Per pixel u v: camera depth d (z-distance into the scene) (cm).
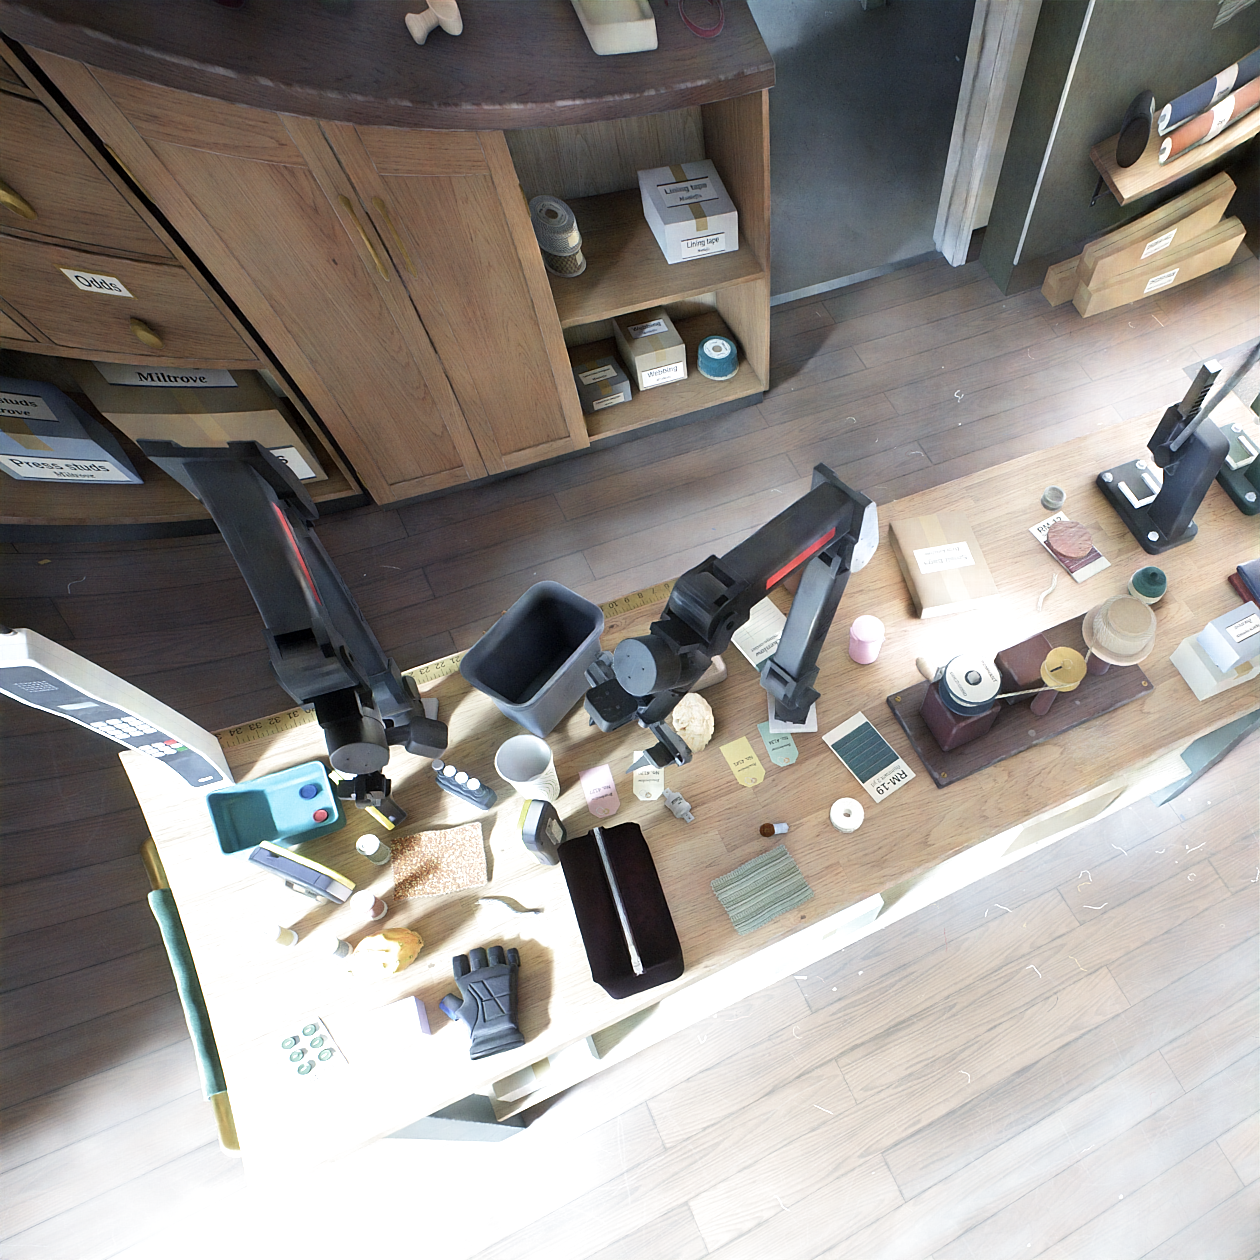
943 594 144.2
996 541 153.8
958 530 149.9
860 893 125.1
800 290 305.5
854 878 126.0
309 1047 109.4
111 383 217.4
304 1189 182.3
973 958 216.6
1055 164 284.6
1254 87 289.1
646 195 231.8
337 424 218.0
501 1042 109.6
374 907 113.6
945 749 132.9
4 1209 180.6
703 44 200.1
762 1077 200.0
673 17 200.8
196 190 183.6
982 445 286.1
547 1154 189.0
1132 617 130.0
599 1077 196.3
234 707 222.1
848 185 328.5
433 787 124.6
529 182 232.7
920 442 283.7
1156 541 154.9
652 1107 195.0
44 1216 180.1
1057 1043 210.4
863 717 136.0
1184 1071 211.1
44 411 224.0
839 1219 190.1
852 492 95.6
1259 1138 206.7
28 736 214.5
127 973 195.9
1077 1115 204.3
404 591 240.8
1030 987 215.2
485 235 199.7
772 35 347.0
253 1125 105.8
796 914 122.9
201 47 175.0
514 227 200.1
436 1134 147.9
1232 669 140.6
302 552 95.7
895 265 315.6
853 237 319.1
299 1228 179.8
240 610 232.9
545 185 234.5
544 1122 191.4
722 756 131.5
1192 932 225.7
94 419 233.1
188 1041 191.4
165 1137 184.7
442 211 194.1
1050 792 135.0
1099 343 311.3
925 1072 204.4
